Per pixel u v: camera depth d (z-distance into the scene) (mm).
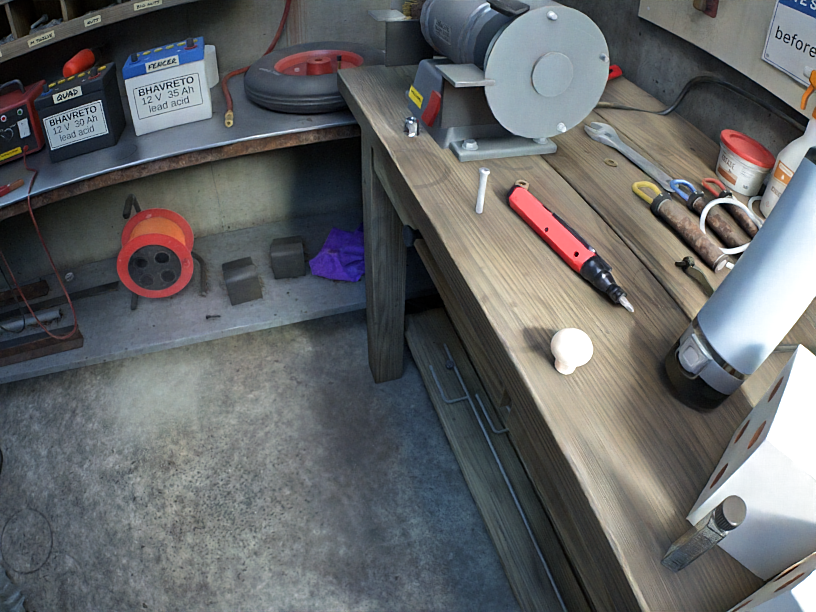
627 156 732
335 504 1258
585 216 615
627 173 705
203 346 1615
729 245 579
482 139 720
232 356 1591
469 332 668
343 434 1409
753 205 680
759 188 690
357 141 1703
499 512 1051
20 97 965
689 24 777
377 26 1432
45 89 891
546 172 688
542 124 607
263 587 1083
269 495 1265
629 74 1037
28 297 1489
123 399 1444
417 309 1711
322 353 1613
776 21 572
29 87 1019
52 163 1014
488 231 583
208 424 1407
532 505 1061
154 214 1409
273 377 1540
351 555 1160
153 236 1318
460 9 625
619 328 481
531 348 461
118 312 1462
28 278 1579
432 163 690
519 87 560
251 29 1316
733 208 632
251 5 1262
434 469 1340
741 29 655
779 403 269
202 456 1332
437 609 1065
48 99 893
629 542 327
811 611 166
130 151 1021
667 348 463
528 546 992
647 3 866
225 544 1155
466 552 1173
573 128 804
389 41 778
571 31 521
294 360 1590
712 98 814
